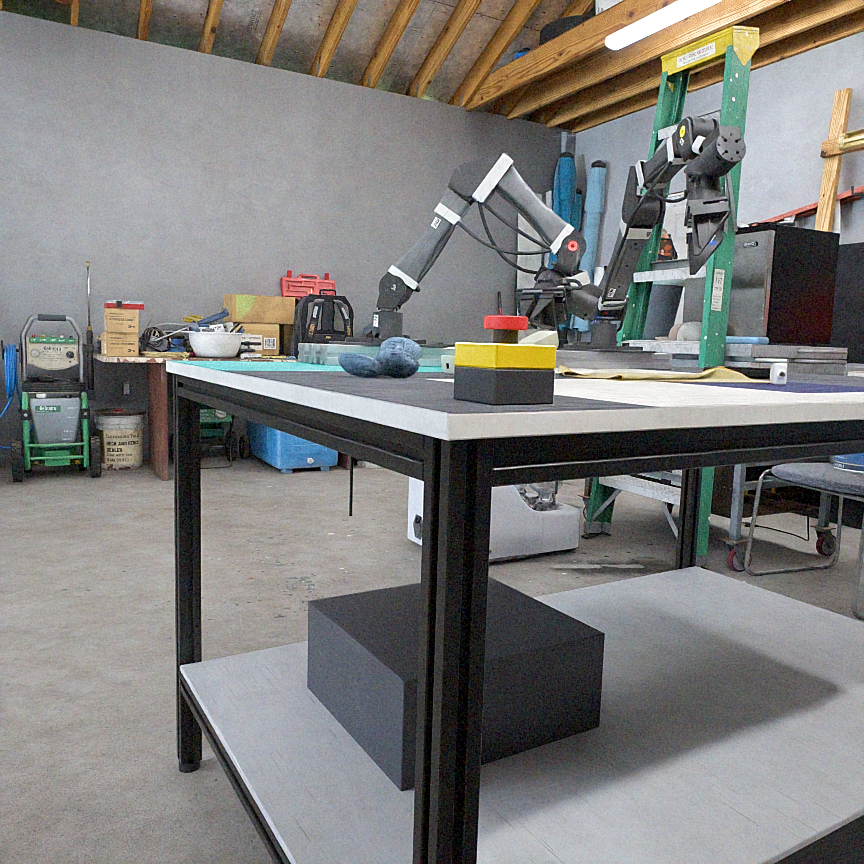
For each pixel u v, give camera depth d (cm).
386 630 125.3
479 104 588.5
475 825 64.7
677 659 158.4
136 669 197.4
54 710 174.9
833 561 310.6
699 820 104.6
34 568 277.7
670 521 303.1
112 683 189.2
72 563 285.0
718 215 137.4
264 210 537.8
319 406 79.0
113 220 491.3
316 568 288.3
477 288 631.3
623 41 444.5
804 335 317.4
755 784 113.7
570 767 116.6
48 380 444.8
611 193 623.5
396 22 521.6
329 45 524.2
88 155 479.9
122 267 497.3
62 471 468.2
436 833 62.8
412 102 583.0
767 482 303.4
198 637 149.4
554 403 69.4
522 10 527.9
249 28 515.4
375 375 103.9
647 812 106.0
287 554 305.5
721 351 297.4
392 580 276.8
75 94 472.4
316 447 489.2
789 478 274.8
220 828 135.0
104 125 482.3
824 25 450.9
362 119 565.1
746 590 205.4
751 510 317.0
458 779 64.3
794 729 130.6
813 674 153.2
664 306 353.4
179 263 514.2
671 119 324.4
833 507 394.0
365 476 483.7
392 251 589.7
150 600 248.3
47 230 473.8
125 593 254.2
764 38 454.6
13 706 176.2
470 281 627.2
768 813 106.7
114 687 187.1
